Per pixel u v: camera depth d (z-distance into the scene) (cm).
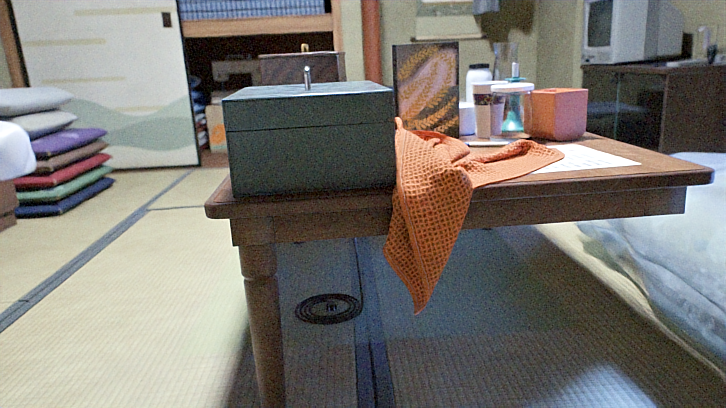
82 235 209.8
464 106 128.0
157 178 306.5
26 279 169.0
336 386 105.9
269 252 86.8
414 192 80.8
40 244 201.8
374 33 314.3
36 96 245.3
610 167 89.8
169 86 316.5
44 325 138.2
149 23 307.4
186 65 314.0
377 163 84.0
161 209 241.4
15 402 107.2
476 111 124.7
